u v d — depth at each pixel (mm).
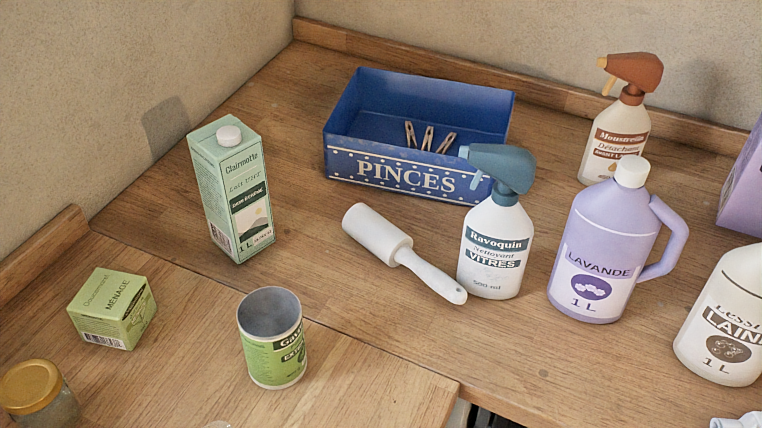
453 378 839
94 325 834
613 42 1138
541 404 814
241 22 1235
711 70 1097
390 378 836
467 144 1171
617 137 1015
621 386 833
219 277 951
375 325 894
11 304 913
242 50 1267
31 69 853
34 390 731
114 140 1028
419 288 941
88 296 836
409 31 1304
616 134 1012
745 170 959
